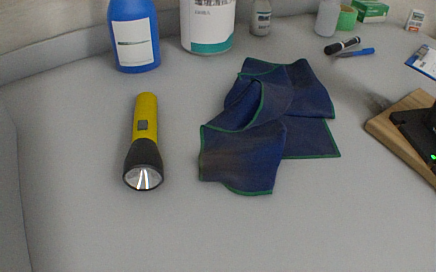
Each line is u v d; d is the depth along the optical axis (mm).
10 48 429
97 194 294
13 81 456
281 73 459
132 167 269
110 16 397
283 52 545
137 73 469
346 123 394
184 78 461
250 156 314
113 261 241
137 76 464
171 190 303
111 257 244
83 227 264
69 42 473
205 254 252
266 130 362
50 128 366
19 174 305
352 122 397
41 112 391
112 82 450
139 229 267
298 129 379
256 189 302
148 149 289
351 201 297
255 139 345
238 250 256
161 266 241
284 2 671
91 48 506
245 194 299
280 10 683
